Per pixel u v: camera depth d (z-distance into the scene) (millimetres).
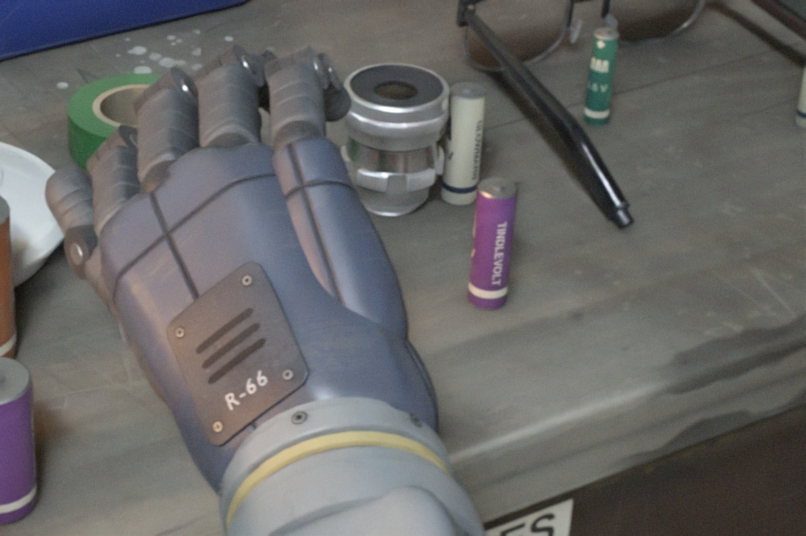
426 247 765
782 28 931
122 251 541
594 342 708
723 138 839
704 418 709
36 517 626
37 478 643
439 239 770
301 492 458
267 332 502
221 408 503
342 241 510
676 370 693
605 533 734
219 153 531
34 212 748
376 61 904
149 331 530
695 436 711
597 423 681
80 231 586
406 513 447
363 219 517
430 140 764
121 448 657
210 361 511
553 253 760
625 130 845
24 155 792
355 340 497
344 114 593
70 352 705
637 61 902
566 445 678
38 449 657
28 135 845
